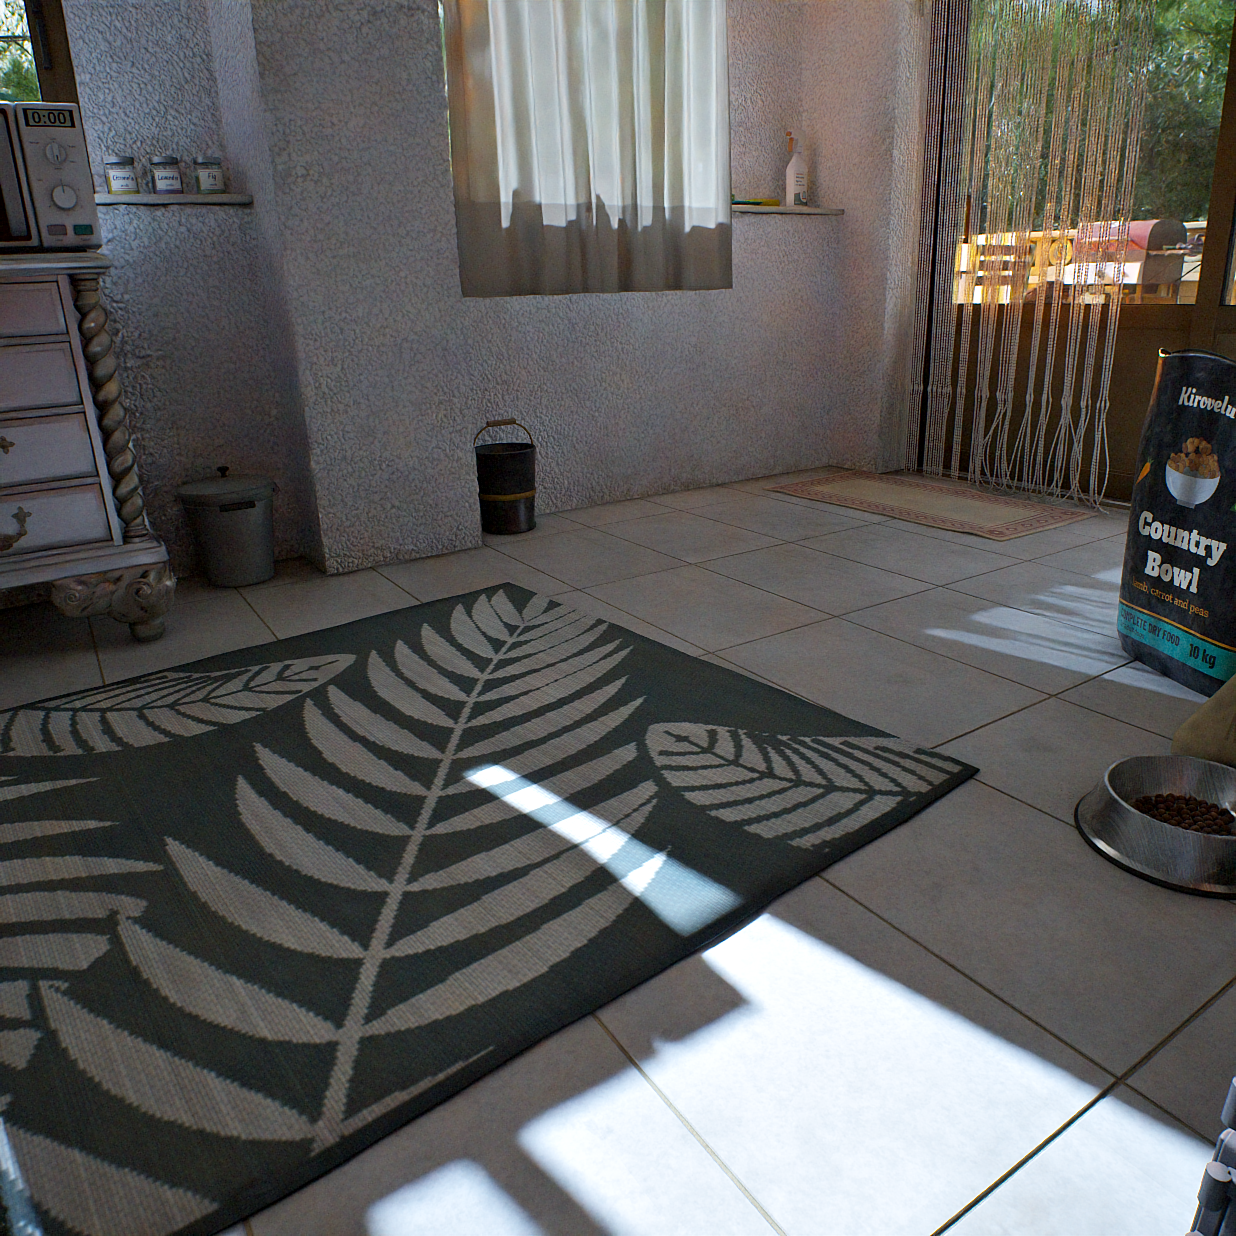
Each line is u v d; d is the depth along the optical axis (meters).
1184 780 1.162
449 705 1.531
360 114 2.057
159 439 2.223
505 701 1.539
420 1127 0.749
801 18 3.128
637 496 3.054
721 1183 0.692
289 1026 0.854
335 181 2.070
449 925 0.990
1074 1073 0.775
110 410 1.728
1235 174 2.275
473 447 2.437
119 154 2.175
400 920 1.001
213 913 1.019
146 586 1.818
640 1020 0.856
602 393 2.874
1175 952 0.911
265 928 0.992
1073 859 1.069
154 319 2.145
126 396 2.157
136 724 1.496
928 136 3.001
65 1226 0.661
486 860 1.104
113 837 1.173
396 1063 0.809
